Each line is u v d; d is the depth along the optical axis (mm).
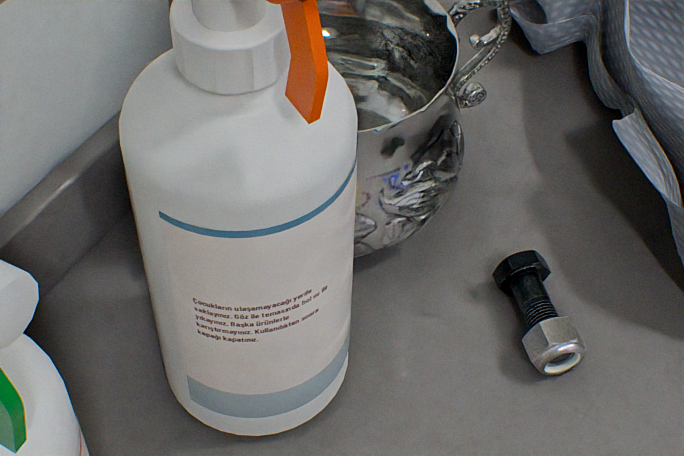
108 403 456
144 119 343
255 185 331
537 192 534
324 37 545
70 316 484
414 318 485
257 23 319
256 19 317
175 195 336
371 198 460
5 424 234
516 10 606
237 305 372
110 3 460
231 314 376
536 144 554
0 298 189
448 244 512
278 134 335
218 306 374
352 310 488
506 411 456
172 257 362
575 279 500
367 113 556
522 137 557
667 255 510
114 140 484
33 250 466
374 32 533
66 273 496
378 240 476
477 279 500
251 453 442
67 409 288
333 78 358
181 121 337
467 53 597
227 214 336
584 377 467
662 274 503
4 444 244
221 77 321
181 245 354
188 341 399
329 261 376
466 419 454
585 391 463
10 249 451
